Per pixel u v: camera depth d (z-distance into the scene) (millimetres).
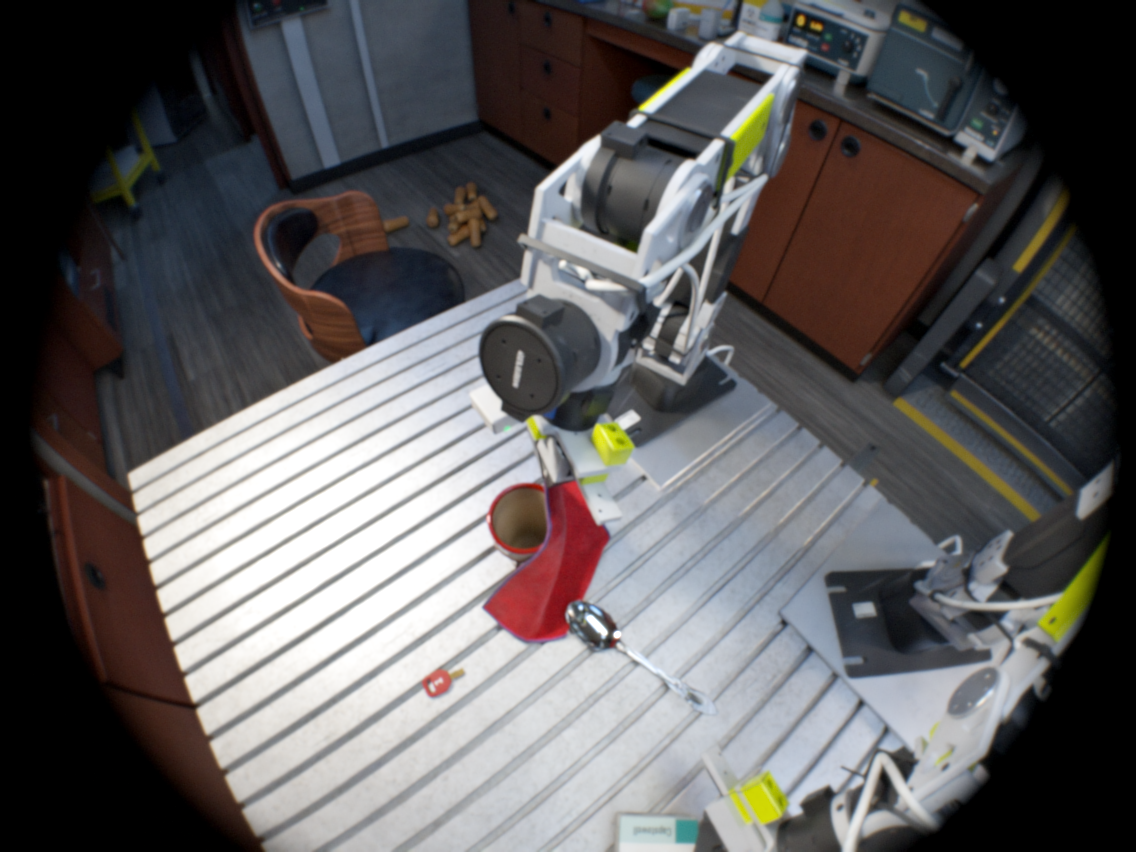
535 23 1973
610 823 430
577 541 596
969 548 1417
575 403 366
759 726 485
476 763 456
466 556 582
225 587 540
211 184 2493
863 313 1536
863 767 460
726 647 534
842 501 648
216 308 1892
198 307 1894
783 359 1853
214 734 454
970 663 504
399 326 1147
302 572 559
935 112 1072
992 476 1575
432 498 625
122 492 1052
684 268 371
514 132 2549
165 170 2626
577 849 415
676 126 302
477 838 417
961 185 1104
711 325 586
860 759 474
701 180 265
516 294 865
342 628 525
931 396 1776
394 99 2403
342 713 474
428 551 585
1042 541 333
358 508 611
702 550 613
